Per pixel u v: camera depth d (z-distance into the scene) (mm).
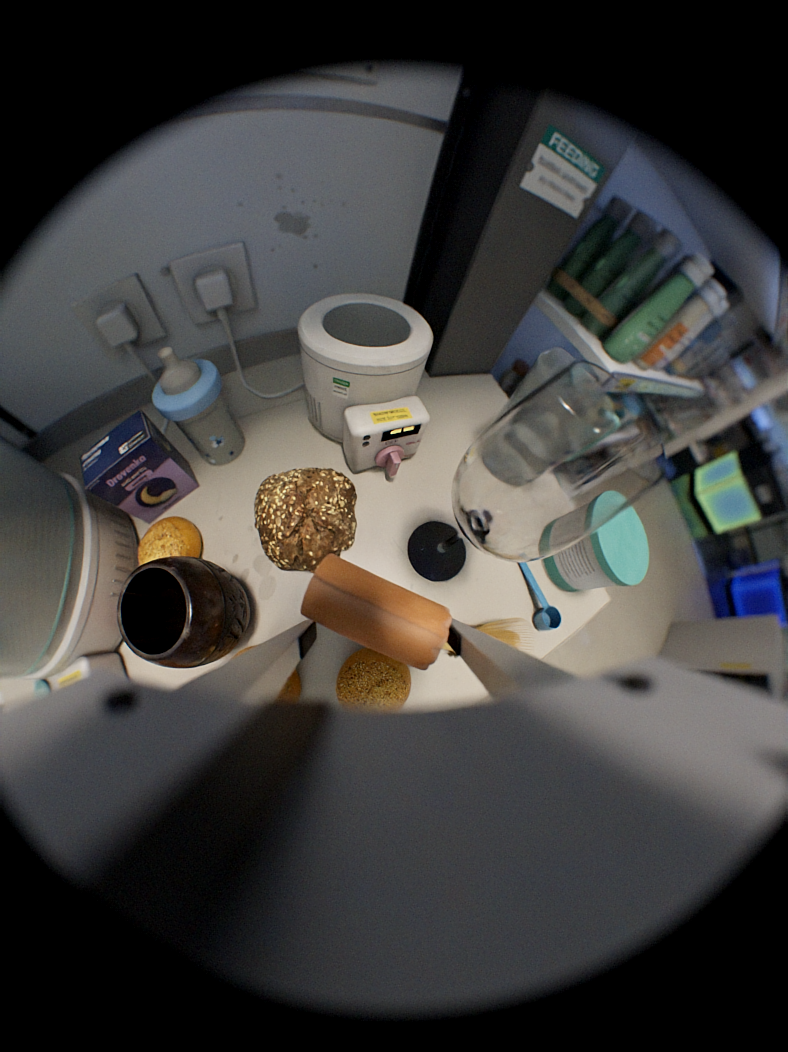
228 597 168
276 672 88
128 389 225
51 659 108
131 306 146
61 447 213
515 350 489
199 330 225
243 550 248
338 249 206
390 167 126
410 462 312
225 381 295
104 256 90
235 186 101
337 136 87
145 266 124
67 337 124
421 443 323
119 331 148
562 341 488
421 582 276
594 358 250
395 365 192
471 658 111
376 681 209
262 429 286
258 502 235
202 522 245
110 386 209
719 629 1053
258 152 81
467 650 117
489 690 89
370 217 177
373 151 107
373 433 229
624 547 226
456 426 343
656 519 1762
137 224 86
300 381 316
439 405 348
